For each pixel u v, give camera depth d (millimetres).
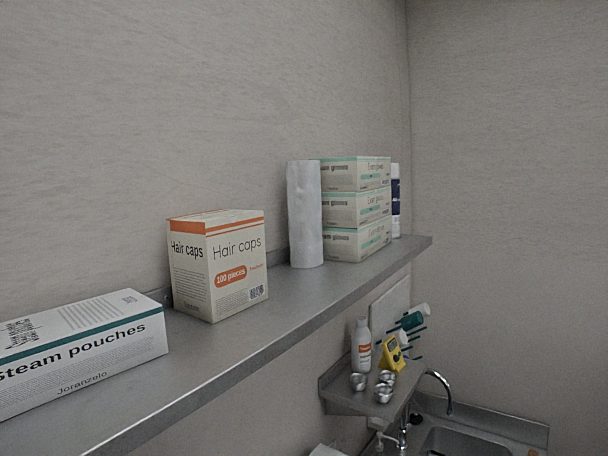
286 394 856
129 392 330
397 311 1413
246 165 707
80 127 442
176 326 487
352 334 1034
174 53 553
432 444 1493
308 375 931
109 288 490
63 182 430
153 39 520
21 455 244
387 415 845
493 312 1371
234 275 520
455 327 1482
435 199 1469
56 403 308
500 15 1193
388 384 936
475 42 1267
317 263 757
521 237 1269
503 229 1309
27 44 380
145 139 525
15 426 275
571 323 1186
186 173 592
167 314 531
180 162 581
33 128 394
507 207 1288
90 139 455
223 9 629
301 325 480
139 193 523
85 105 445
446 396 1541
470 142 1344
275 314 517
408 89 1455
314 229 742
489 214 1336
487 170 1318
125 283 511
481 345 1417
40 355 303
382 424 1278
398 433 1382
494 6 1201
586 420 1187
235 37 659
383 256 806
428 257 1523
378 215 857
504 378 1367
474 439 1389
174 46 552
